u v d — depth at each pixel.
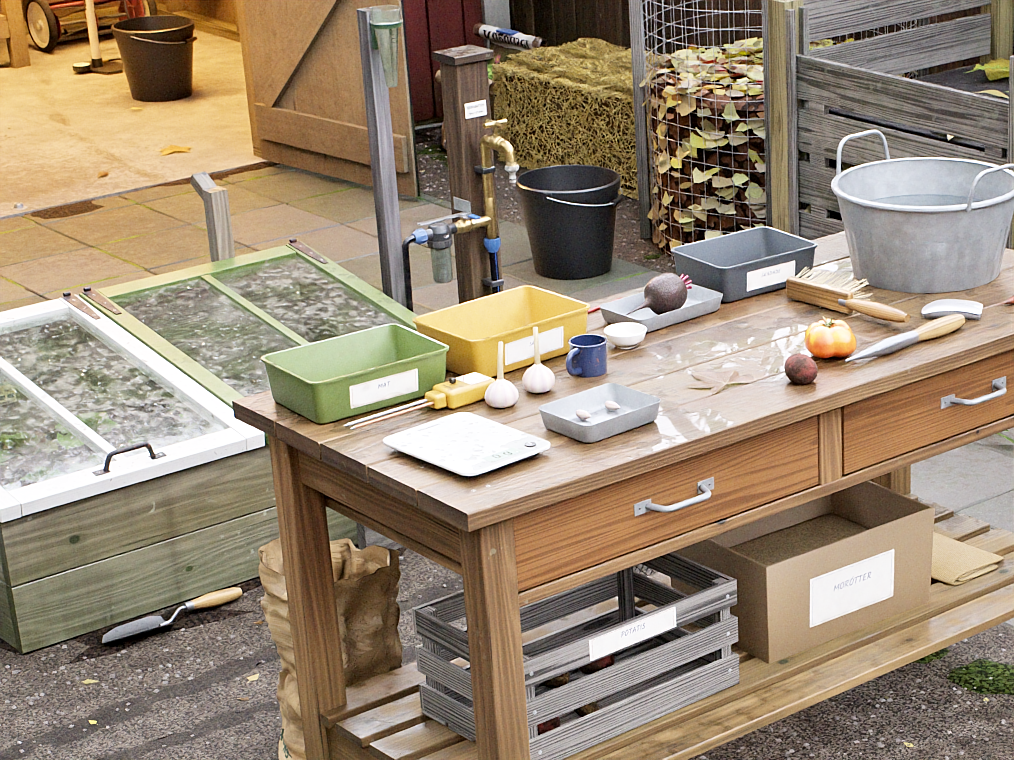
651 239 7.607
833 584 4.316
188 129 8.950
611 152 8.031
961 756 4.524
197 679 4.864
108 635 5.012
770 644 4.265
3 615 4.985
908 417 4.121
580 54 8.434
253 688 4.826
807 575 4.265
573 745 3.977
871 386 3.977
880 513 4.536
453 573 5.321
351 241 7.627
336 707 4.155
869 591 4.385
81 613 5.031
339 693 4.150
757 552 4.480
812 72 6.588
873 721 4.655
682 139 7.189
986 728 4.623
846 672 4.246
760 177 7.120
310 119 8.198
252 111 8.504
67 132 8.937
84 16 10.675
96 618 5.059
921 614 4.458
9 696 4.810
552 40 9.017
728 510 3.899
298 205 8.013
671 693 4.100
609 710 4.010
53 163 8.534
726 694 4.177
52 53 10.176
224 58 10.037
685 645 4.087
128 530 5.045
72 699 4.794
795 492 4.003
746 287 4.358
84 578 5.010
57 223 7.865
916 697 4.742
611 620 4.356
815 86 6.596
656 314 4.296
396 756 3.993
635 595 4.345
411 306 5.768
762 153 7.089
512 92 8.317
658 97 7.257
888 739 4.588
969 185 4.574
